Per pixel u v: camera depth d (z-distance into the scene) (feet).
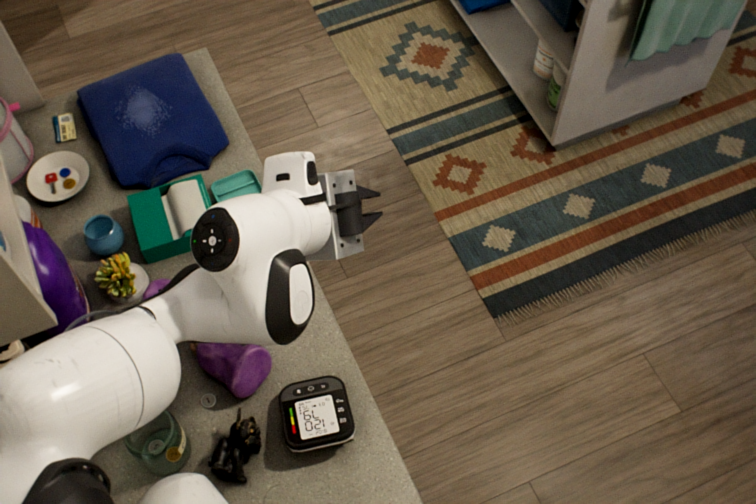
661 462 7.418
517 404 7.718
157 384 2.517
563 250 8.496
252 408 4.620
